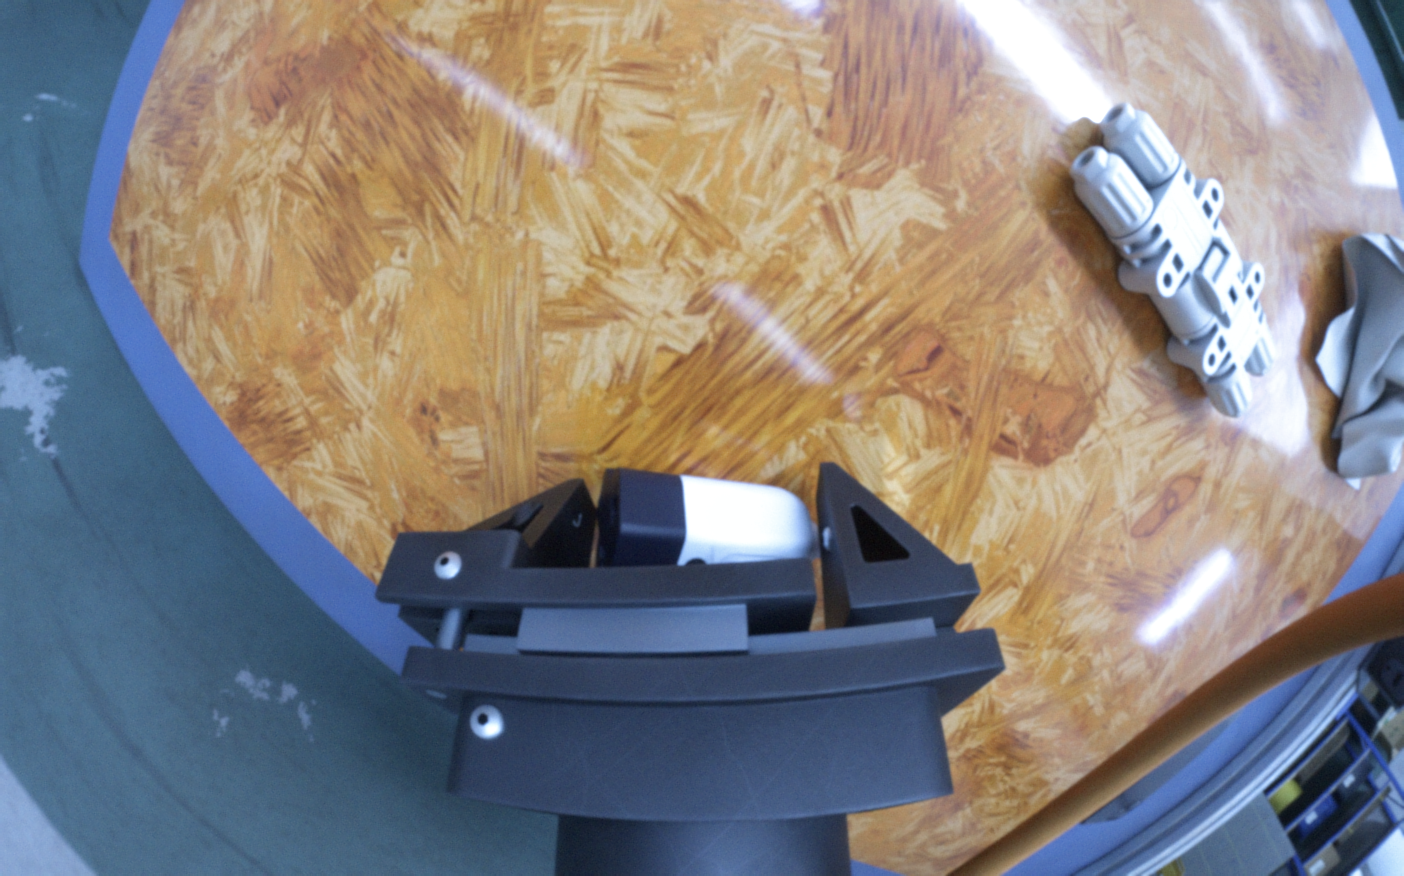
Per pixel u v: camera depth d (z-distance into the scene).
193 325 0.146
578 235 0.124
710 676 0.068
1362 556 0.126
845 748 0.061
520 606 0.081
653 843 0.057
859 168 0.109
